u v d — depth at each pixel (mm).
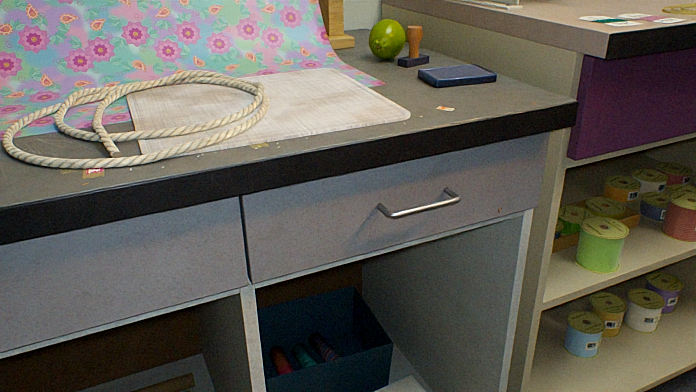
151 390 1182
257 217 602
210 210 575
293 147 572
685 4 868
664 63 789
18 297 524
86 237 530
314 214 633
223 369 982
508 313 902
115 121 652
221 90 752
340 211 647
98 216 496
